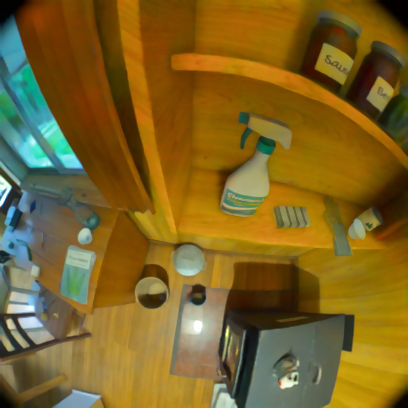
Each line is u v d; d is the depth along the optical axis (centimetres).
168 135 18.6
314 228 39.6
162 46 8.4
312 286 96.0
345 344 39.0
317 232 38.9
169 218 31.4
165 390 65.5
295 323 47.9
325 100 11.3
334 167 35.6
